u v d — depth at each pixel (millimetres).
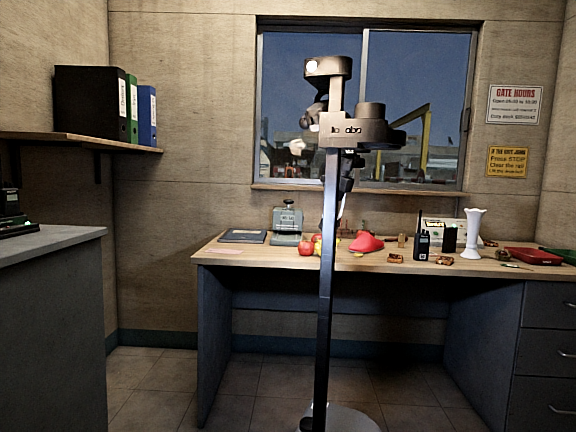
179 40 1843
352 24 1867
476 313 1659
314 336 2046
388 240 1757
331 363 1991
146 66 1867
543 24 1766
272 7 1803
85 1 1652
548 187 1822
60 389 939
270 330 2051
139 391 1681
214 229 1979
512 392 1372
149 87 1741
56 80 1445
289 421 1516
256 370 1893
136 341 2091
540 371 1355
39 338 854
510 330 1394
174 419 1503
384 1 1779
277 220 1680
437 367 1991
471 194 1898
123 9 1831
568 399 1367
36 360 847
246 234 1728
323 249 1008
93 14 1718
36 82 1371
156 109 1897
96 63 1760
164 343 2086
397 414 1586
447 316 1959
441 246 1688
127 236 2003
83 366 1038
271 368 1918
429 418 1568
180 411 1553
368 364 1995
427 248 1381
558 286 1306
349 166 1250
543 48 1782
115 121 1459
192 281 2027
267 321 2044
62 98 1454
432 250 1599
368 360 2038
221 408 1582
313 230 1958
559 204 1741
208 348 1491
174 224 1983
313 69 942
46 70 1421
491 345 1523
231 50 1840
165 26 1835
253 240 1604
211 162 1926
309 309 1983
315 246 1406
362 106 914
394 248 1611
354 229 1873
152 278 2033
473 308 1689
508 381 1393
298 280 1962
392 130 925
